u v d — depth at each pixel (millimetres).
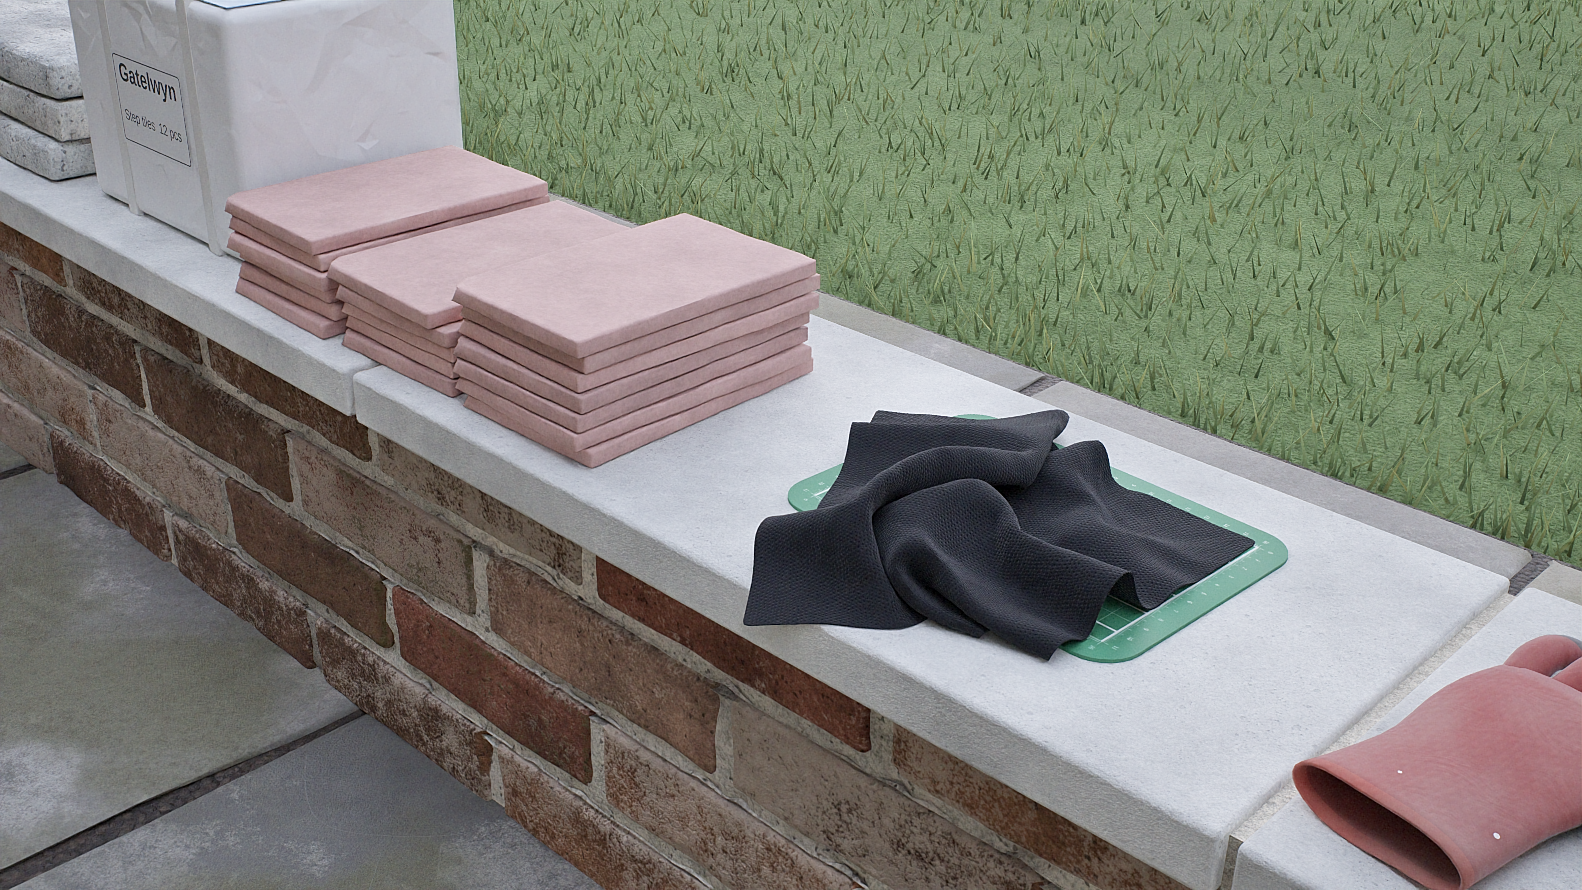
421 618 1219
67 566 1520
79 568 1518
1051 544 907
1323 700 790
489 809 1227
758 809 1004
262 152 1229
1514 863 689
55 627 1431
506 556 1115
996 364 1978
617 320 974
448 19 1310
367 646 1303
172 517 1491
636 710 1054
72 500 1632
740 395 1066
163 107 1277
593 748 1114
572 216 1211
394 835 1199
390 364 1105
